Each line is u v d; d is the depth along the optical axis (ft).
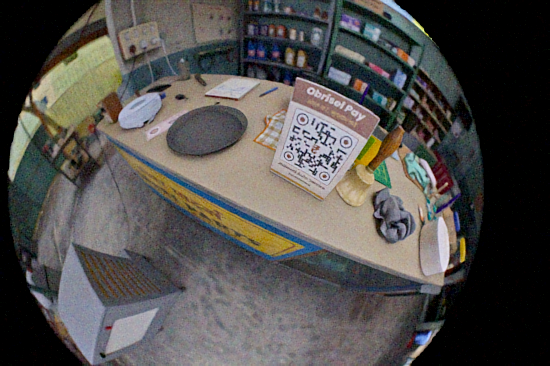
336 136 0.485
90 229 3.227
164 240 3.369
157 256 3.121
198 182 0.797
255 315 2.492
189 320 2.337
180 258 3.159
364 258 0.559
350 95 4.091
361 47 2.183
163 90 1.659
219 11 1.888
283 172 0.783
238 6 2.130
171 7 0.981
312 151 0.598
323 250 0.900
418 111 2.065
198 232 3.521
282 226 0.684
